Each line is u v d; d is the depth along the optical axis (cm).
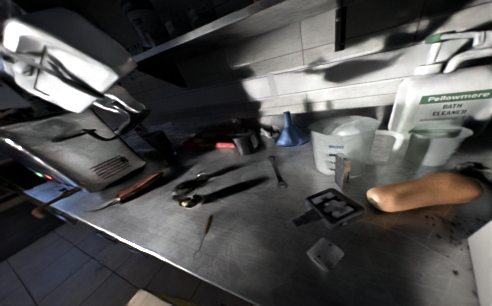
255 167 43.9
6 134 34.1
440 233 20.4
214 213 31.4
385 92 47.3
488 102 30.7
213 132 76.6
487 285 14.3
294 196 31.2
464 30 34.7
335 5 36.1
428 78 32.4
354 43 42.2
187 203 32.8
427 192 21.7
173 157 63.1
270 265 21.0
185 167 52.7
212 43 45.5
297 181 35.1
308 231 24.2
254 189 35.6
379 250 20.0
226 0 45.0
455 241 19.3
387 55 39.3
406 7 35.2
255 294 18.5
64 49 14.2
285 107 61.4
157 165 59.0
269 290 18.6
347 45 42.9
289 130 50.8
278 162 43.9
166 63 59.9
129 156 54.6
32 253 132.0
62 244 134.4
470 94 30.8
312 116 58.6
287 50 48.3
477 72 29.4
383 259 19.1
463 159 31.1
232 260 22.6
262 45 49.6
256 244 24.0
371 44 41.2
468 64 35.8
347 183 28.6
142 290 28.0
